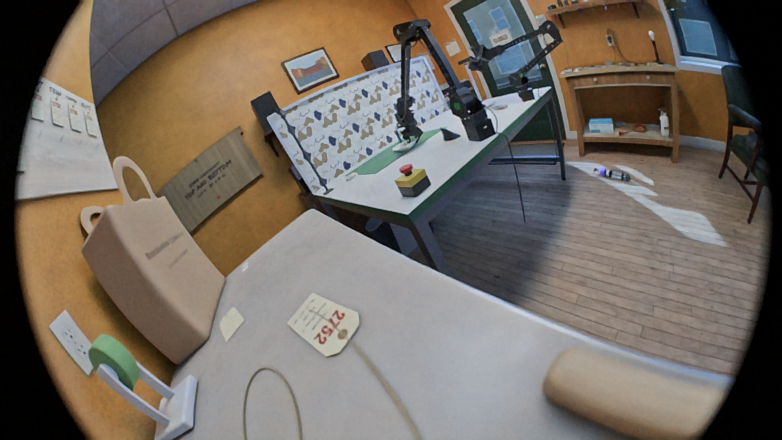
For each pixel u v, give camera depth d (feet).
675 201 1.855
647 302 1.460
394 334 0.575
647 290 1.570
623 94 3.482
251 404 0.472
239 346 0.801
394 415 0.358
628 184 3.182
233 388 0.556
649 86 2.448
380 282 0.808
